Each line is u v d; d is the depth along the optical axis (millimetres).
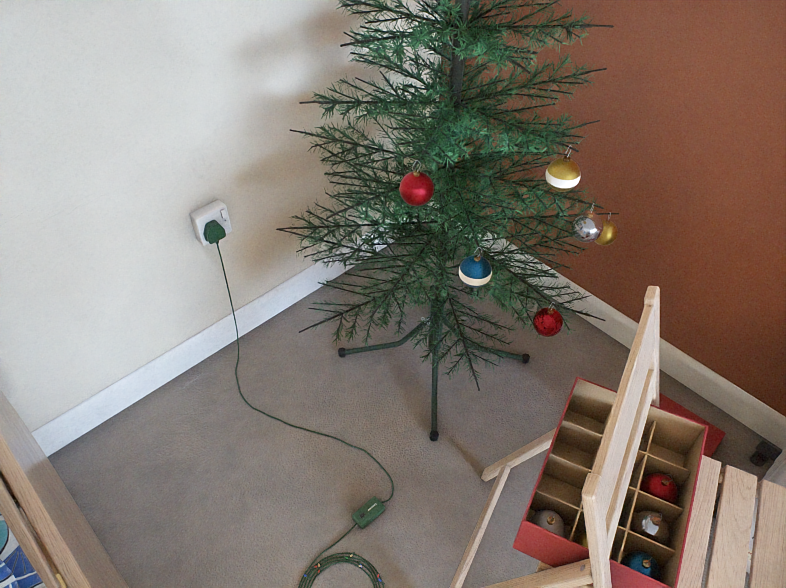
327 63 1603
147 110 1334
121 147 1338
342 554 1479
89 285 1469
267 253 1831
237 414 1737
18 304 1370
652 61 1419
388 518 1539
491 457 1654
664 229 1619
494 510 1555
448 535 1512
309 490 1587
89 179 1327
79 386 1612
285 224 1817
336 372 1837
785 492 1115
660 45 1387
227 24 1355
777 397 1622
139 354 1696
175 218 1536
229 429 1705
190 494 1577
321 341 1916
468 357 1352
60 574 738
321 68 1599
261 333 1936
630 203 1656
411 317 1985
